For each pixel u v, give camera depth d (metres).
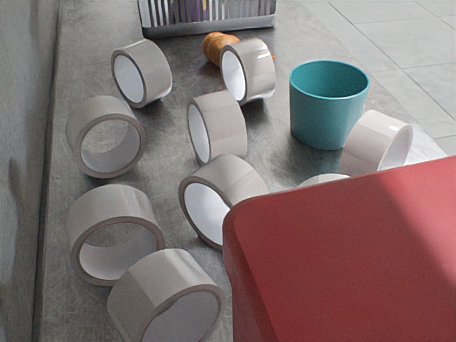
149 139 0.717
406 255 0.278
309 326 0.244
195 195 0.559
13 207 0.615
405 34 1.473
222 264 0.536
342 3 1.671
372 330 0.241
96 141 0.715
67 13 1.107
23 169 0.703
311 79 0.728
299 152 0.688
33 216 0.718
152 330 0.459
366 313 0.249
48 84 1.047
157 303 0.387
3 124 0.628
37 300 0.634
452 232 0.291
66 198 0.621
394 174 0.334
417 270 0.269
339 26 1.518
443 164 0.341
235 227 0.298
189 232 0.573
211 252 0.549
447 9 1.638
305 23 1.034
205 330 0.452
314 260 0.277
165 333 0.459
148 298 0.393
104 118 0.597
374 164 0.560
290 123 0.712
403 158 0.623
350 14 1.594
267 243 0.287
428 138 0.710
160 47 0.953
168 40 0.977
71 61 0.917
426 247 0.282
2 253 0.536
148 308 0.388
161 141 0.713
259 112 0.768
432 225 0.296
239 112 0.612
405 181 0.328
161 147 0.701
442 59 1.345
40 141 0.864
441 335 0.237
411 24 1.533
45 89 0.999
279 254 0.281
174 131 0.731
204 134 0.684
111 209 0.467
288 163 0.669
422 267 0.271
